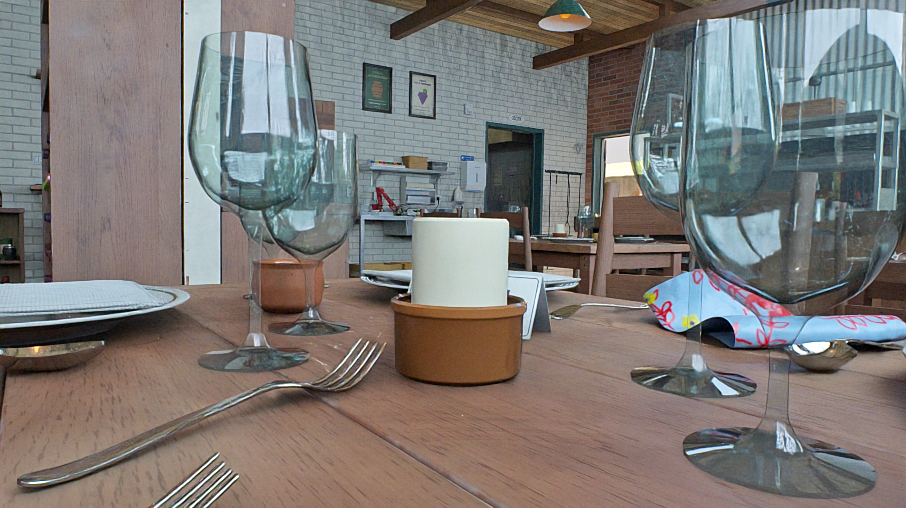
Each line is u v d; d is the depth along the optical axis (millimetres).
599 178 8481
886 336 459
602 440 264
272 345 452
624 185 13163
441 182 7158
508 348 356
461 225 350
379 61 6606
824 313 4026
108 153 1614
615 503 204
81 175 1581
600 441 263
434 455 244
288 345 453
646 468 234
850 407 317
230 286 842
